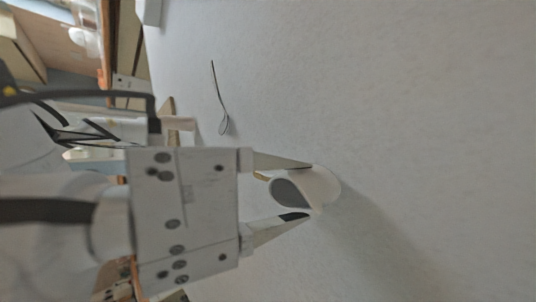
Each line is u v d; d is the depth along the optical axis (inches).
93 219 3.23
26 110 4.77
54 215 2.76
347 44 6.71
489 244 4.64
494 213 4.52
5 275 2.21
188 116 18.98
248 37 10.92
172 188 3.89
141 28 45.86
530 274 4.21
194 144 19.64
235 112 12.87
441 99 5.01
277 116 9.80
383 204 6.37
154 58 28.86
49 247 2.72
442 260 5.35
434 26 4.96
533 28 3.85
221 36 13.19
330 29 7.12
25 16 56.74
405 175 5.81
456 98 4.79
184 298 52.52
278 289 11.35
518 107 4.09
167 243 4.00
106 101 96.67
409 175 5.73
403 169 5.83
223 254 4.65
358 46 6.43
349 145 7.05
